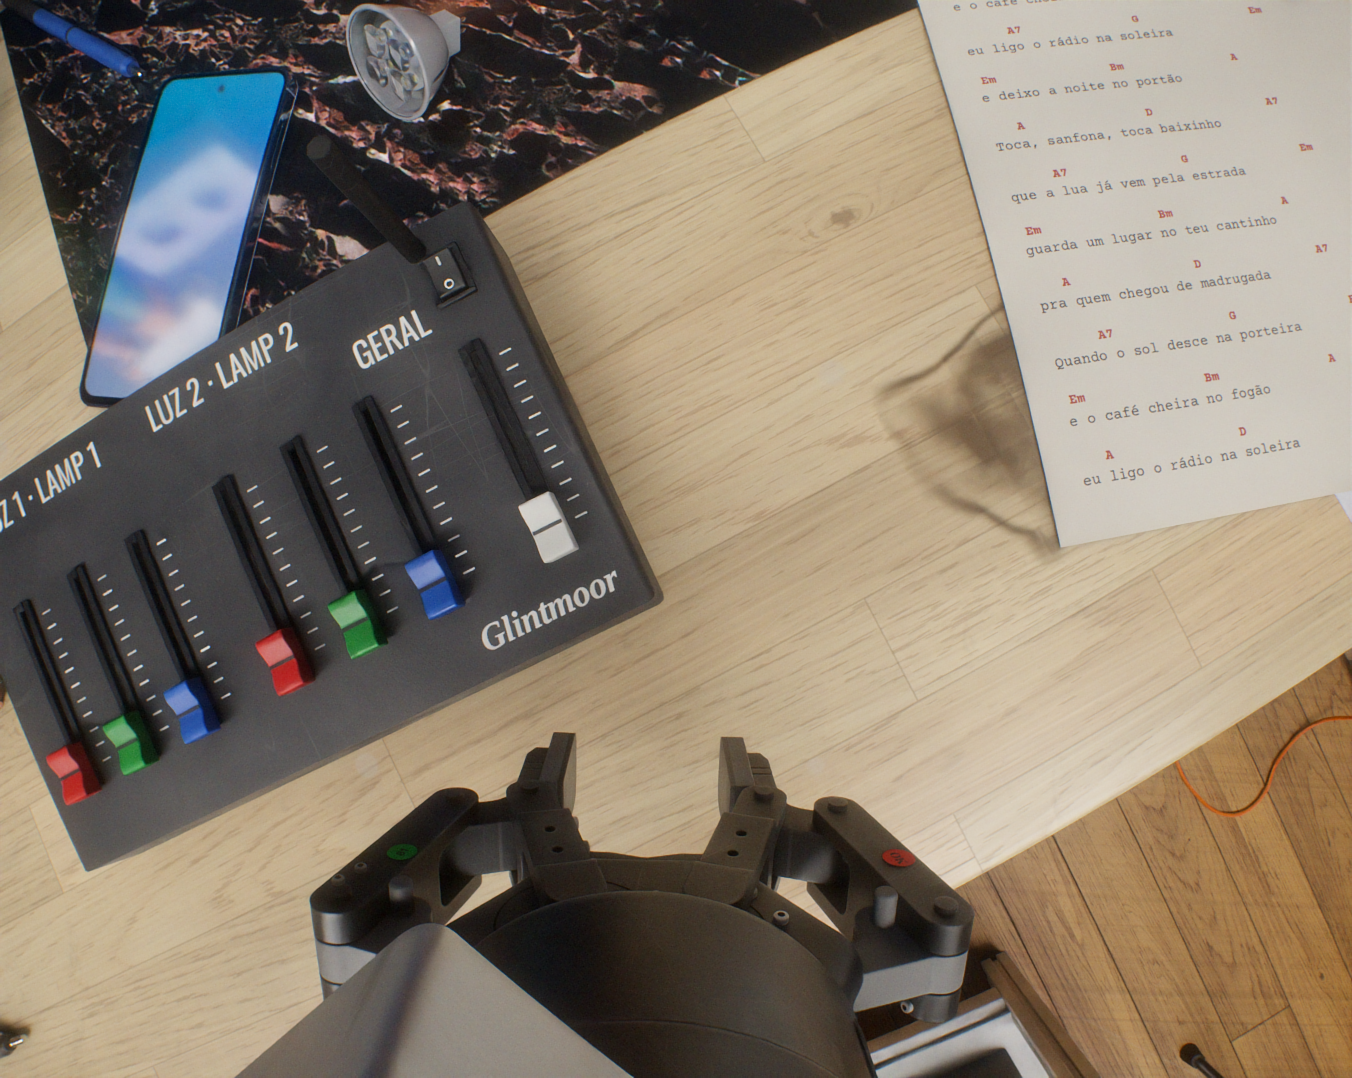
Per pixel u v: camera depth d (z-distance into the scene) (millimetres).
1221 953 1118
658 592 286
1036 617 298
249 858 309
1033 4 318
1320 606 290
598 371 317
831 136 319
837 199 317
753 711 302
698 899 123
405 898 161
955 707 297
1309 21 310
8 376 337
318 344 275
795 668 302
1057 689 295
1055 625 297
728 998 102
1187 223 306
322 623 275
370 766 309
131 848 277
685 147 323
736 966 109
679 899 121
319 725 275
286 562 275
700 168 322
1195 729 290
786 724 301
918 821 294
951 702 297
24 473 278
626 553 273
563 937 113
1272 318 300
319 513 275
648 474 312
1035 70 315
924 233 313
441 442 274
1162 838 1142
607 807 302
